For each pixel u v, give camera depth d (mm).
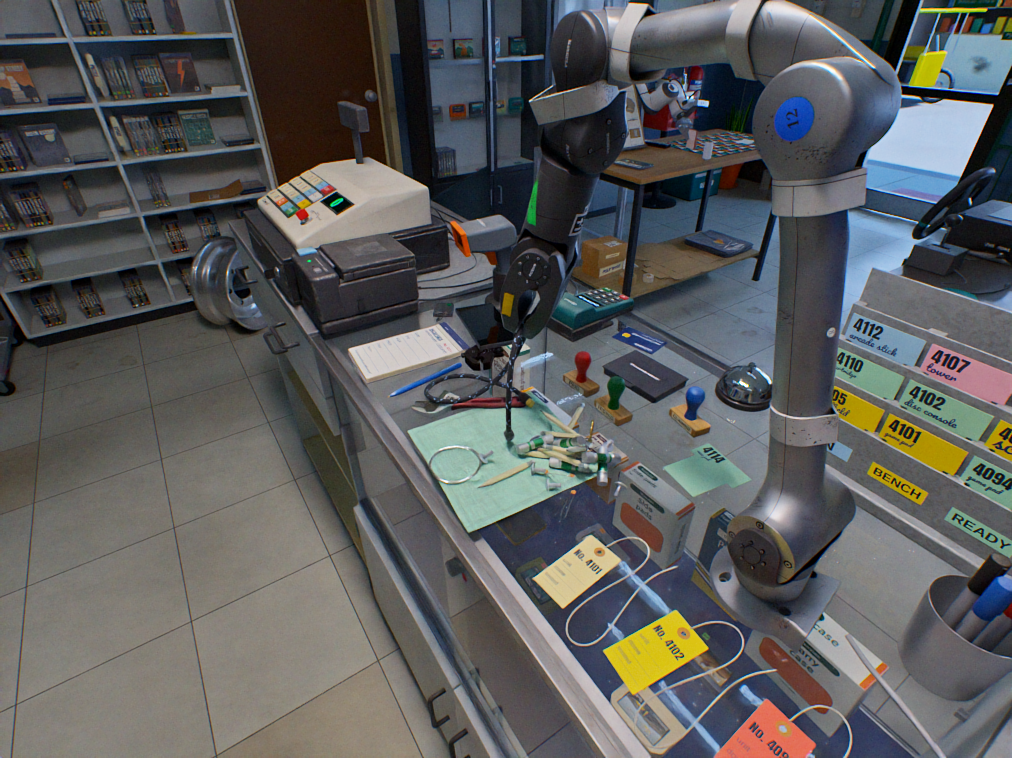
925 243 1696
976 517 562
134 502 1899
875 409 621
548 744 861
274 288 1184
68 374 2566
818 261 387
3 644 1478
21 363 2648
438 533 1207
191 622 1527
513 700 916
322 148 3333
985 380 543
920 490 601
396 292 1028
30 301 2817
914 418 593
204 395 2420
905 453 603
